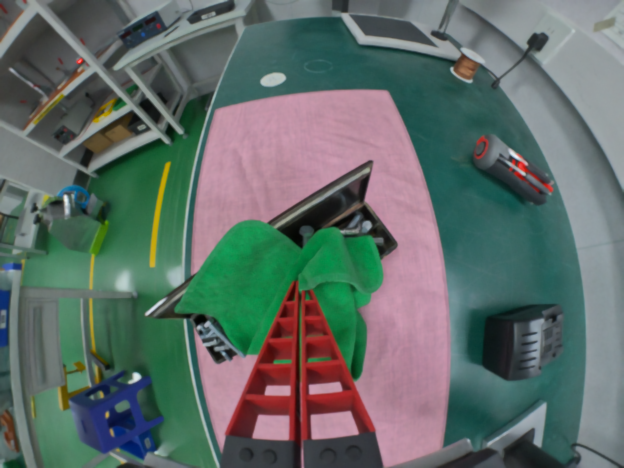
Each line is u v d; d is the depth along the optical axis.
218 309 0.146
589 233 0.167
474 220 0.209
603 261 0.138
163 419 0.736
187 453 0.680
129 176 1.148
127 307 0.915
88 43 0.440
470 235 0.205
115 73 0.717
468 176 0.224
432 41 0.294
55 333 0.351
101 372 0.791
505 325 0.142
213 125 0.255
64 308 0.902
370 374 0.175
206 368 0.179
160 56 0.798
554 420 0.118
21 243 0.851
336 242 0.120
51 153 0.659
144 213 1.058
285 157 0.233
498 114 0.260
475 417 0.148
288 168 0.229
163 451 0.666
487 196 0.217
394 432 0.155
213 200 0.224
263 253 0.134
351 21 0.317
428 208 0.213
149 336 0.875
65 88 0.386
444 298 0.189
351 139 0.237
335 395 0.055
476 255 0.199
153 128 0.958
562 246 0.193
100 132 0.915
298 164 0.230
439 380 0.167
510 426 0.128
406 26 0.315
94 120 0.693
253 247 0.125
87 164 1.129
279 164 0.231
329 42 0.313
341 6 0.562
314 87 0.267
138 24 0.386
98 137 0.938
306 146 0.236
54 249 1.048
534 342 0.112
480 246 0.202
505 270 0.193
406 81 0.272
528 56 0.184
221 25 0.500
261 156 0.235
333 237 0.122
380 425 0.158
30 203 0.982
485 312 0.183
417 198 0.216
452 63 0.303
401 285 0.195
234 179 0.229
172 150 1.167
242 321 0.150
